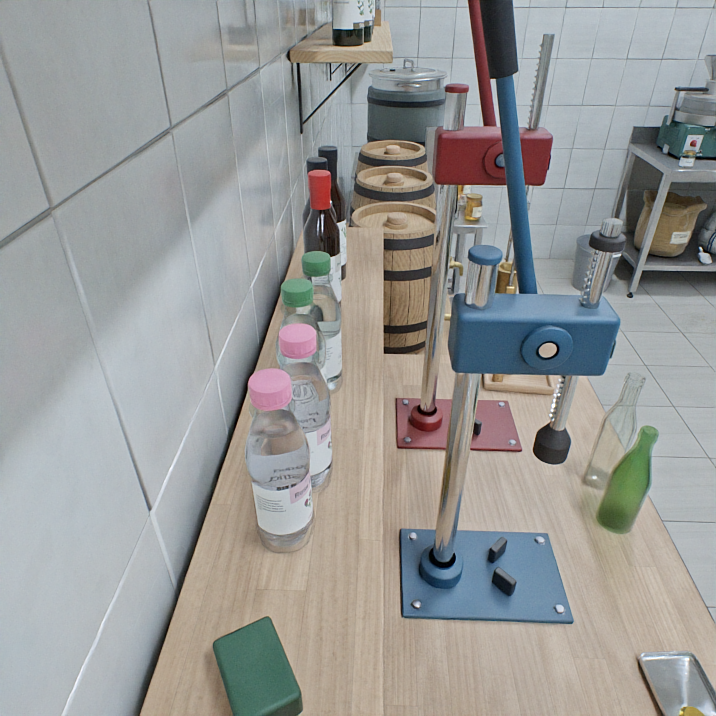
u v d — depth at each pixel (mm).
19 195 271
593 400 1174
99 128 347
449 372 1258
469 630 755
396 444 1061
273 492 438
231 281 670
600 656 726
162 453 462
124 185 383
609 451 1046
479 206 2375
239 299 711
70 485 323
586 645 738
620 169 3529
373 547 490
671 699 679
